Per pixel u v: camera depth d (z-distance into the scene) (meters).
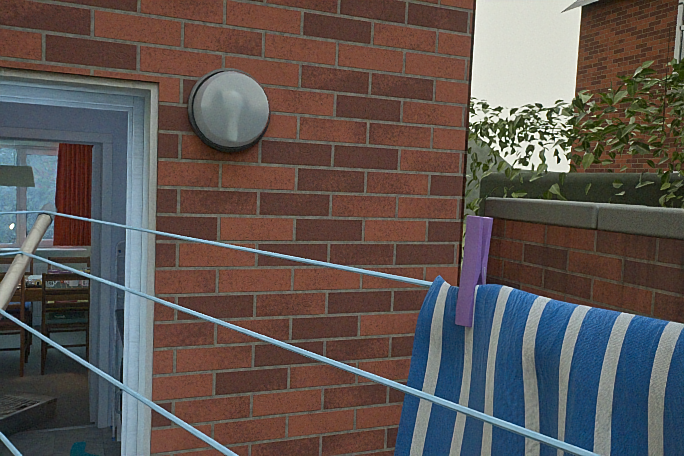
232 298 1.850
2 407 4.488
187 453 1.838
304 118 1.886
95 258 4.622
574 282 2.050
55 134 4.351
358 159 1.962
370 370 2.039
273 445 1.935
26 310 6.311
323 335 1.967
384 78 1.972
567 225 2.077
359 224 1.982
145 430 1.800
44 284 5.685
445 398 0.444
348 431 2.027
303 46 1.867
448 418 0.441
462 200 2.131
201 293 1.815
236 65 1.799
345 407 2.016
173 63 1.735
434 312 0.442
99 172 4.532
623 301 1.867
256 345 1.889
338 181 1.943
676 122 4.145
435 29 2.024
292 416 1.951
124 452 1.995
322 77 1.897
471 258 0.423
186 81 1.751
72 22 1.635
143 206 1.898
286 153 1.875
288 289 1.912
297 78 1.868
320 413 1.985
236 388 1.877
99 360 4.580
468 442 0.423
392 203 2.019
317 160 1.912
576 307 0.373
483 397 0.408
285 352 1.925
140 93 1.826
